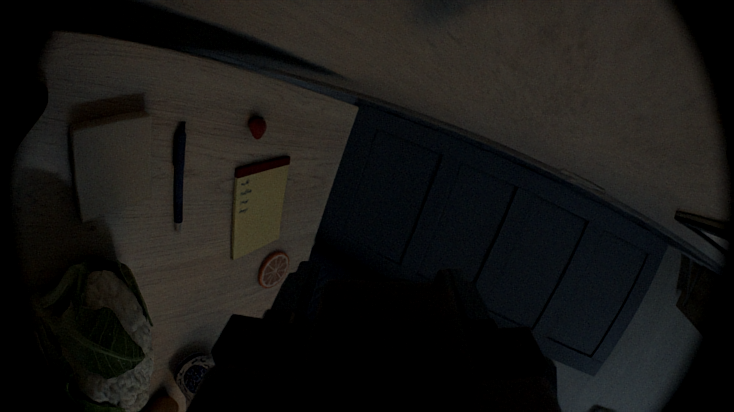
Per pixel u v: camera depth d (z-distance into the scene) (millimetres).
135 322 224
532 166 1606
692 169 129
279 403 64
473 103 364
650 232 1266
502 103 288
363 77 525
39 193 184
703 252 516
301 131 522
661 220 508
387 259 1964
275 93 437
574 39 94
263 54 628
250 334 88
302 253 678
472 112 448
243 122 410
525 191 1592
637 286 1305
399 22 170
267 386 69
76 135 193
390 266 1956
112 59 215
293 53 477
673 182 188
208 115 355
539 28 102
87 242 255
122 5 266
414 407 51
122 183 258
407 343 60
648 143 150
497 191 1672
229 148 407
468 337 91
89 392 150
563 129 264
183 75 300
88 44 183
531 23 101
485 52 164
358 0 152
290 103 472
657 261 1243
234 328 89
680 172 152
